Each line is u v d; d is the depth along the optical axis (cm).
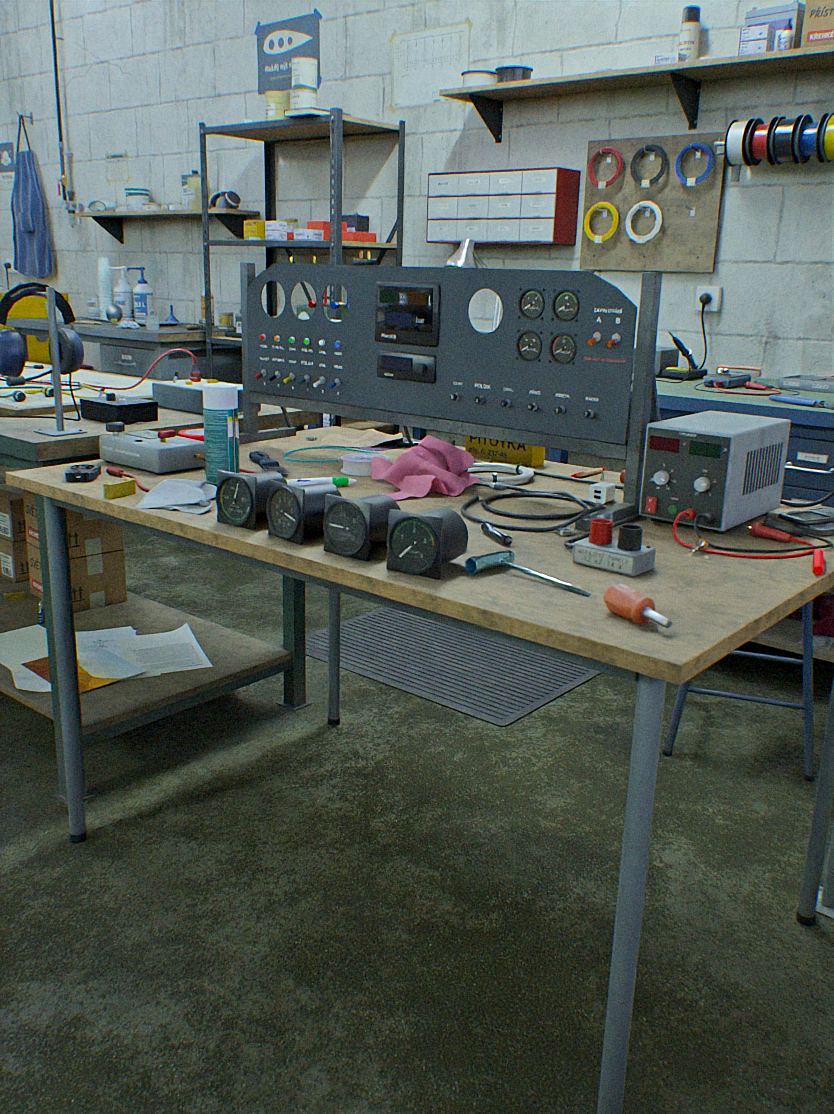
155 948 180.9
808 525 162.7
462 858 211.1
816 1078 155.4
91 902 193.3
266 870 205.1
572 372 172.2
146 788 235.7
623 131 364.4
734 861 212.6
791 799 238.5
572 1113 147.7
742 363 352.9
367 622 347.6
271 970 176.0
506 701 286.9
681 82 335.3
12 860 206.2
